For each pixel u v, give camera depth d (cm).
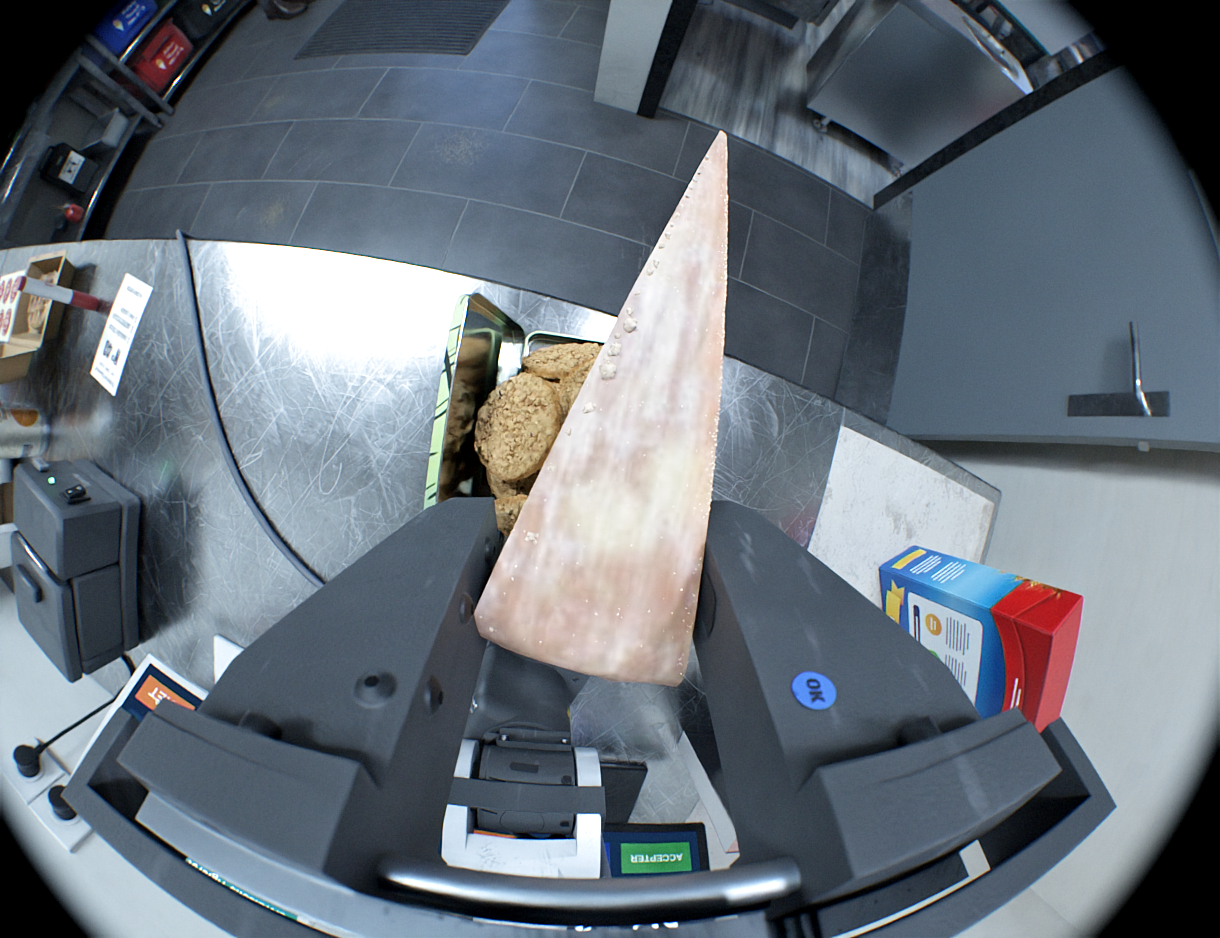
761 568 7.6
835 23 116.3
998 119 56.1
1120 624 33.2
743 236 122.6
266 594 31.6
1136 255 25.3
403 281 30.8
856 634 5.9
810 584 7.1
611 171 116.4
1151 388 26.7
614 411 8.6
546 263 117.5
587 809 19.6
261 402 30.2
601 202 117.2
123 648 26.8
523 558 8.3
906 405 94.4
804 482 35.8
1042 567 55.5
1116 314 32.9
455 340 22.9
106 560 24.0
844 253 126.8
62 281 21.9
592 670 8.3
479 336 26.4
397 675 5.2
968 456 83.5
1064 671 17.5
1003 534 68.2
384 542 8.2
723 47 114.2
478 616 8.1
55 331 23.6
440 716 5.8
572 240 117.6
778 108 119.2
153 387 28.3
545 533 8.3
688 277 9.0
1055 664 17.0
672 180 118.6
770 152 120.7
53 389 25.2
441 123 108.5
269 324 29.6
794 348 127.6
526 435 25.1
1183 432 20.3
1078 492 49.5
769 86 117.8
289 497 31.2
